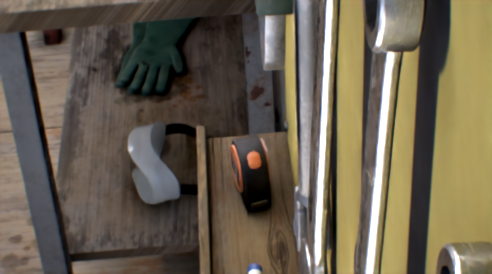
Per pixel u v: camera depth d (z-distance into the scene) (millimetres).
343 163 673
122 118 1972
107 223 1768
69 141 1931
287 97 1300
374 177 377
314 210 551
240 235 1237
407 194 426
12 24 1396
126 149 1906
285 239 1228
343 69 635
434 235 373
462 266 254
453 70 322
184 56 2107
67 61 2574
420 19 328
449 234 346
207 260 1183
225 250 1220
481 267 254
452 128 330
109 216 1780
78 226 1766
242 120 1950
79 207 1800
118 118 1973
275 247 1220
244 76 2048
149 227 1756
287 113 1326
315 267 567
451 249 260
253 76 1492
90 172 1865
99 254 1726
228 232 1242
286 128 1325
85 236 1748
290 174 1310
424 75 371
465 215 319
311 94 692
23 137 1528
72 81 2066
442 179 351
